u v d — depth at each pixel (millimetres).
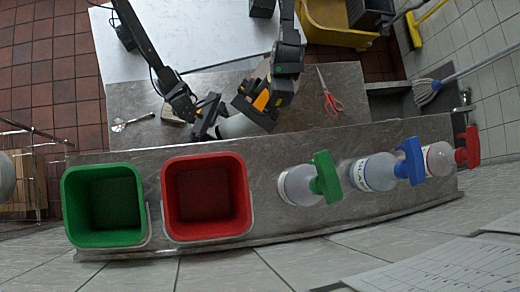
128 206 800
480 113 1458
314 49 2396
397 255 473
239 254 723
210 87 1405
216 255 740
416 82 2009
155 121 1381
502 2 1123
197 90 1402
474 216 529
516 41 1087
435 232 533
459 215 592
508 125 1213
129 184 807
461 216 576
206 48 1498
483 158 1444
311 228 800
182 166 752
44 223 1580
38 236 1290
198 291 486
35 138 2274
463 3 1437
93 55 2367
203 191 807
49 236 1287
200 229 705
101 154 821
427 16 1764
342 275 451
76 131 2286
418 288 299
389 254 493
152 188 811
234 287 487
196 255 763
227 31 1511
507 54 1162
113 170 710
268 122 923
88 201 781
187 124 1381
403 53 2233
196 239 656
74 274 636
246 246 764
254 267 592
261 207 807
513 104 1164
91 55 2367
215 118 1153
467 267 291
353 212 807
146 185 812
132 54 1490
